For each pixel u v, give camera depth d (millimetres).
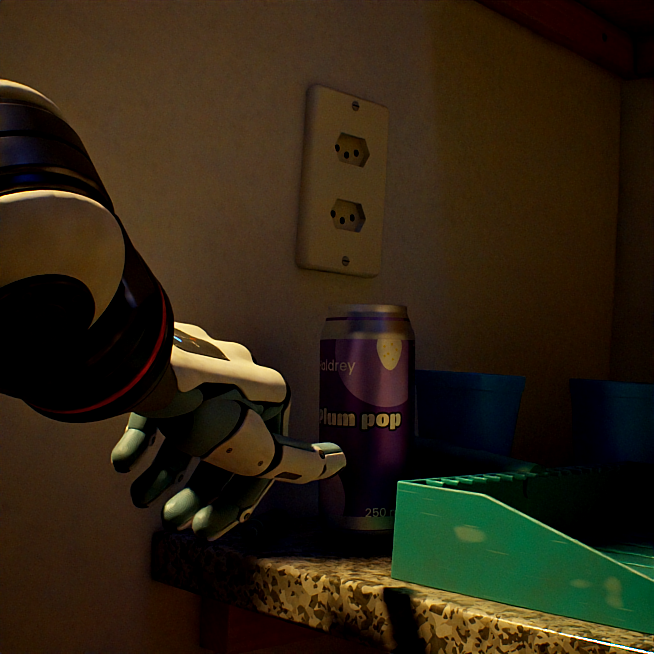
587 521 650
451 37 793
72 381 312
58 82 542
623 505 687
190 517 471
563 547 447
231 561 553
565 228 924
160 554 592
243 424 403
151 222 592
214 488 480
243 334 647
